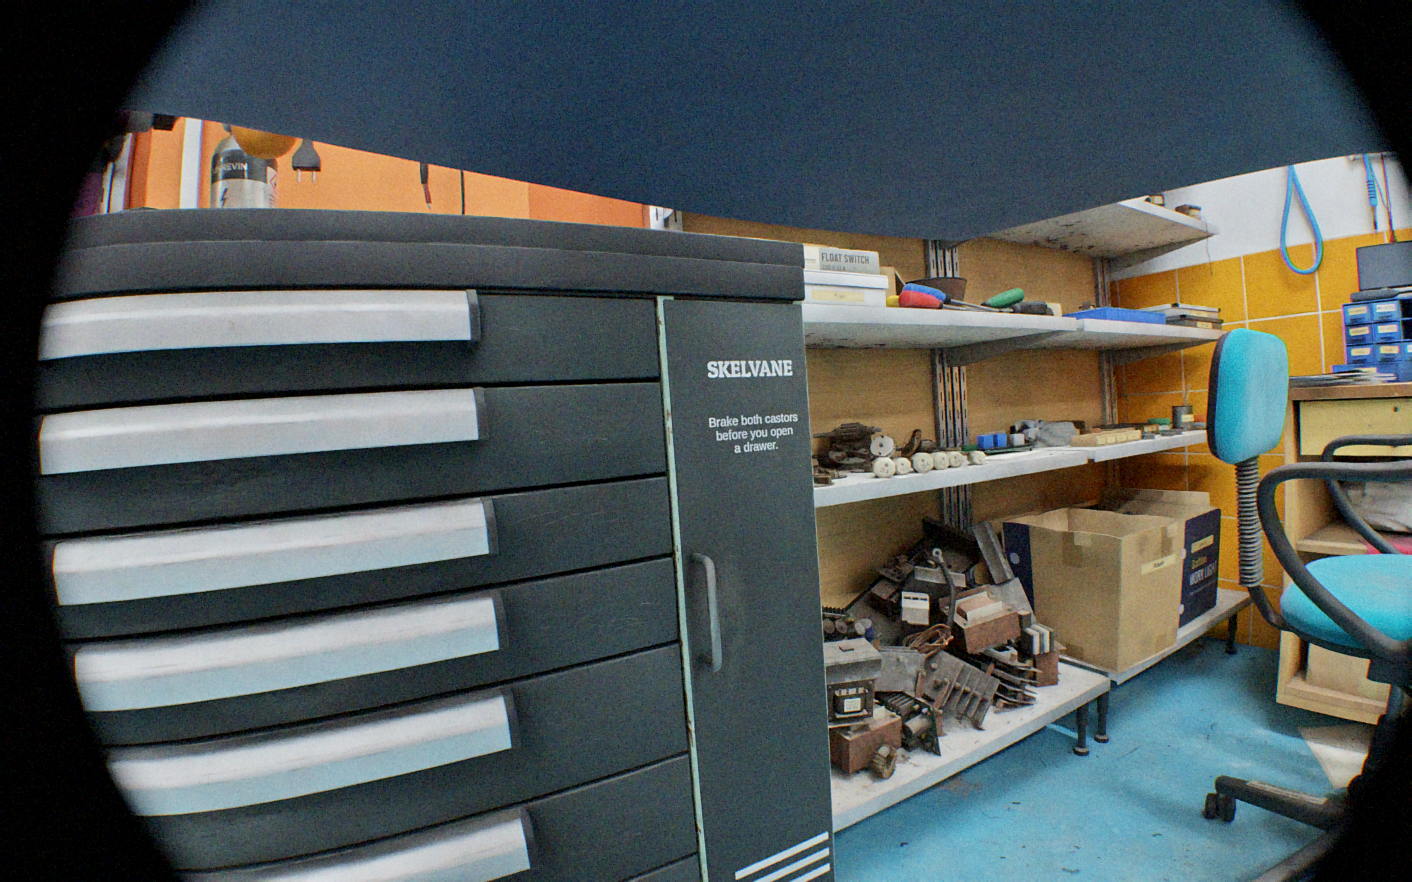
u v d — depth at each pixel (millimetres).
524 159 209
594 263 485
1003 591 1357
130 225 331
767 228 1375
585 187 240
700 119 191
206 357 363
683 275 523
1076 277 1953
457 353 442
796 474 584
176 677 332
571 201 1190
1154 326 1475
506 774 458
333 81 145
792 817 585
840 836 1131
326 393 495
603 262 489
